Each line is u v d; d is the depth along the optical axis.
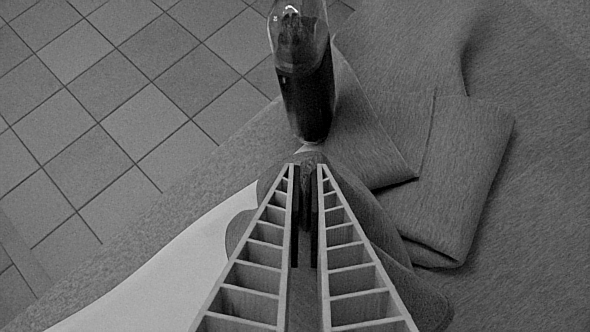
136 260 0.374
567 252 0.324
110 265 0.375
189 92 1.557
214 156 0.405
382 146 0.347
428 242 0.319
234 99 1.523
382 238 0.231
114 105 1.573
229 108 1.510
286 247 0.135
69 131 1.551
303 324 0.262
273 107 0.419
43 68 1.683
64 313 0.363
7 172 1.512
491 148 0.347
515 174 0.358
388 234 0.240
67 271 1.343
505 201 0.344
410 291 0.211
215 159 0.404
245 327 0.109
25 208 1.447
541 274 0.319
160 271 0.366
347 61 0.422
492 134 0.352
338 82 0.387
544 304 0.306
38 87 1.648
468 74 0.402
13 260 1.377
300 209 0.178
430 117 0.370
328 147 0.368
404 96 0.393
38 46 1.732
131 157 1.478
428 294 0.217
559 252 0.324
